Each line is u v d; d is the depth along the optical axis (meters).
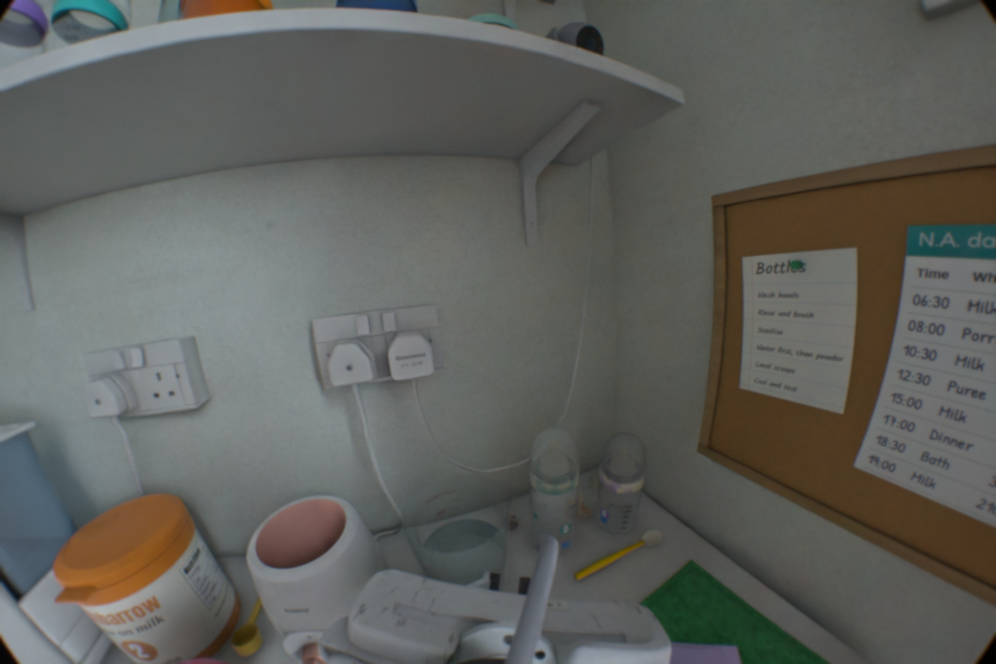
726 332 0.278
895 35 0.082
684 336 0.347
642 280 0.405
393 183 0.323
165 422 0.257
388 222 0.329
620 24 0.315
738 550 0.269
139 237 0.222
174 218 0.236
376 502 0.373
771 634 0.157
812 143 0.168
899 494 0.120
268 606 0.161
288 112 0.189
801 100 0.163
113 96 0.097
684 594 0.227
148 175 0.200
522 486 0.457
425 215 0.343
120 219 0.208
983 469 0.070
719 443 0.293
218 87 0.134
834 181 0.152
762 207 0.218
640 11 0.278
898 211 0.117
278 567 0.207
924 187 0.098
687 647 0.171
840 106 0.137
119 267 0.216
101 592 0.099
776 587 0.214
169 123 0.147
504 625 0.115
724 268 0.267
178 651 0.130
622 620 0.133
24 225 0.150
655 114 0.243
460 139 0.297
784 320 0.216
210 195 0.249
